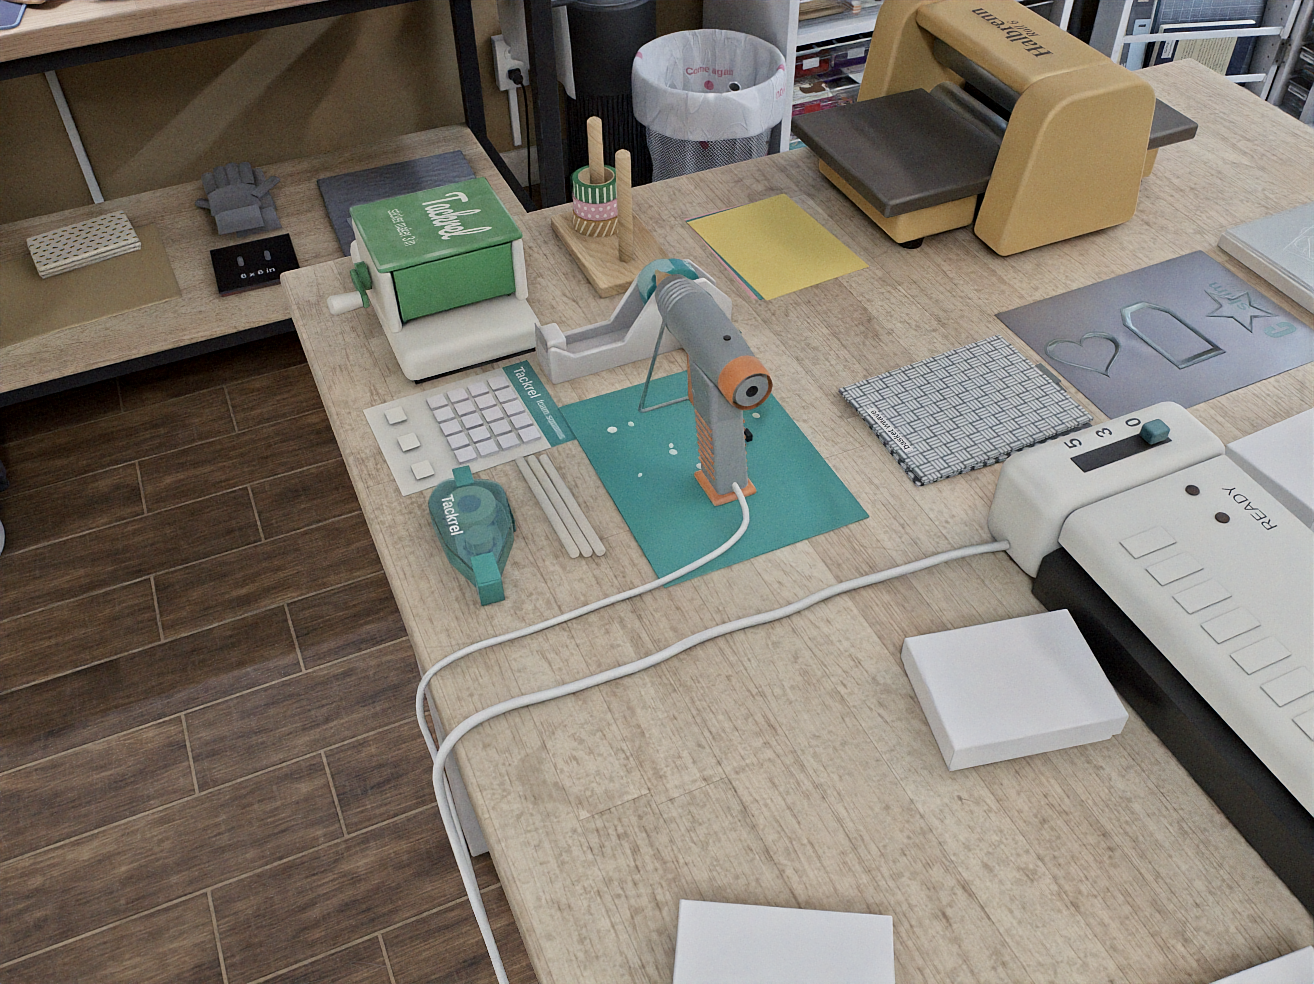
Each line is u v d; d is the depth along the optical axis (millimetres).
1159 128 1024
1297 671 592
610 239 992
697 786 632
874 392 855
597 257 973
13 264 2206
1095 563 665
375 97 2522
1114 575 652
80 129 2308
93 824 1608
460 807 1473
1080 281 964
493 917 1511
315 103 2475
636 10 2386
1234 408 849
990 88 1001
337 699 1756
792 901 585
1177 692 626
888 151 996
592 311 939
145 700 1756
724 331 717
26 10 1636
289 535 1997
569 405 854
